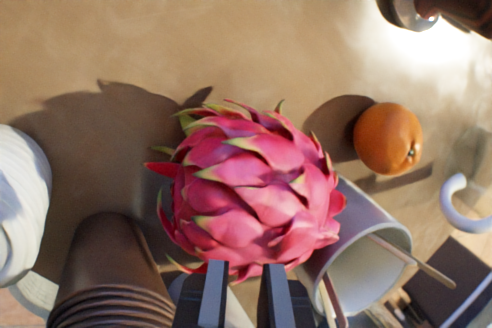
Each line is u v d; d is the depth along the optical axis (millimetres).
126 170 257
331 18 244
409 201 346
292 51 249
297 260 187
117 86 230
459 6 190
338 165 301
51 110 226
